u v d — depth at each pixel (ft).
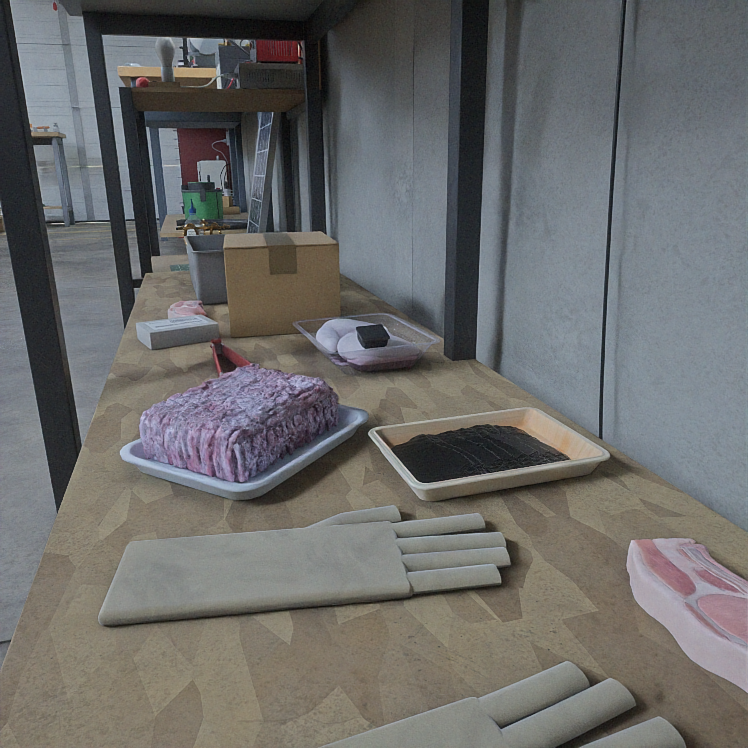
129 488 2.003
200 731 1.129
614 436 2.513
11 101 2.458
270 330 3.822
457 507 1.859
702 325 2.022
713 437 2.021
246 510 1.862
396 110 4.632
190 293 5.212
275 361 3.313
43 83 19.680
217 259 4.659
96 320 7.049
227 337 3.809
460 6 2.796
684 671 1.244
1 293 8.756
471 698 1.144
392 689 1.213
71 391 2.907
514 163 3.067
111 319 7.085
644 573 1.415
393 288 5.111
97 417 2.592
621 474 2.041
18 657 1.309
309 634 1.360
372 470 2.096
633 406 2.385
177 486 2.011
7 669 1.278
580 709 1.117
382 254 5.315
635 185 2.260
